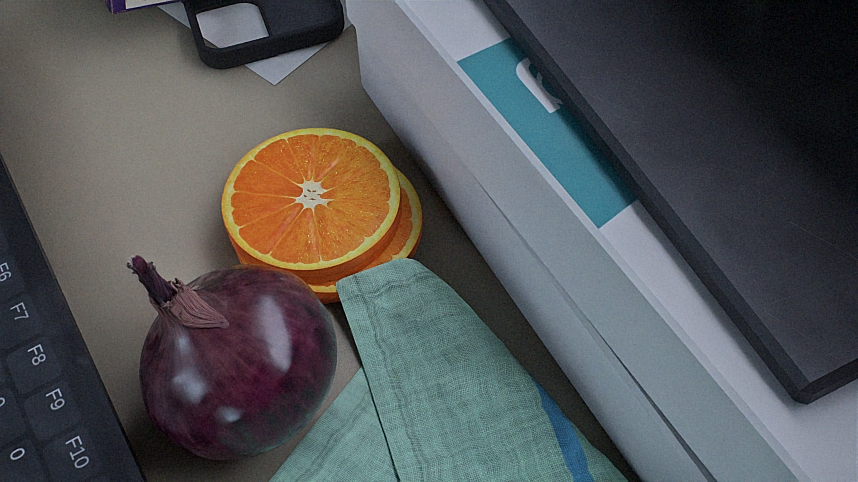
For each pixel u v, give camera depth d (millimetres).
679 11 396
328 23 535
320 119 518
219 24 555
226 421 374
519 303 450
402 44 436
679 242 344
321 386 390
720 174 352
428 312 443
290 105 523
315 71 536
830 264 332
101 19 560
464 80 396
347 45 545
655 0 399
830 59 381
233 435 377
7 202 462
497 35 407
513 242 425
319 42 541
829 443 311
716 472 353
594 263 365
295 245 447
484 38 406
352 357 444
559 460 408
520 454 413
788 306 323
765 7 396
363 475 413
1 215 459
